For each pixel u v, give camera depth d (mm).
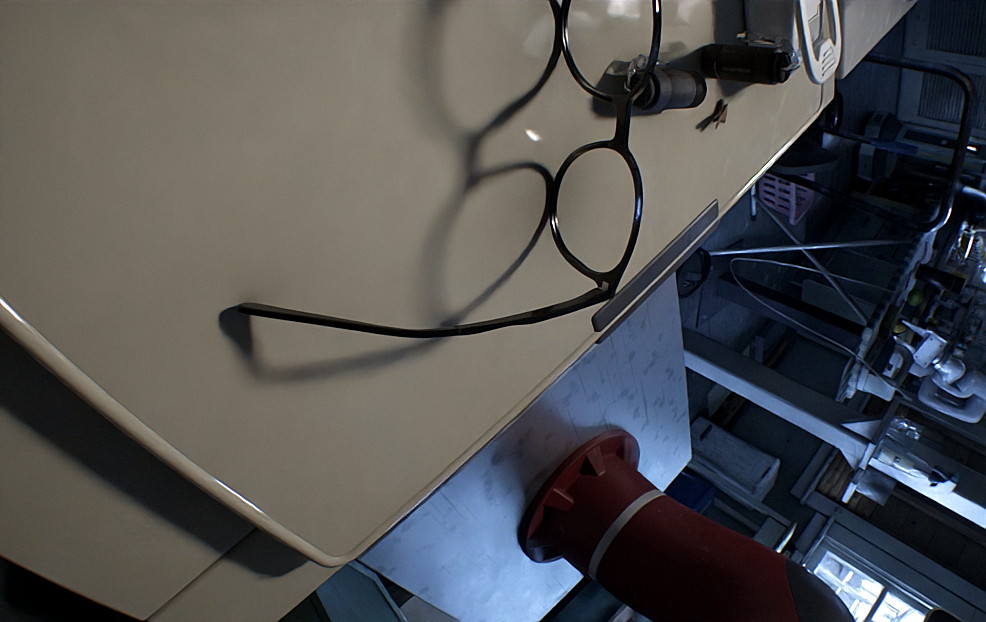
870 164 3177
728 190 318
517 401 260
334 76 143
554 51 190
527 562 610
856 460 1350
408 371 207
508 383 250
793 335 3483
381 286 183
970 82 636
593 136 221
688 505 2566
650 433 683
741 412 3190
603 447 587
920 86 3464
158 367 141
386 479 222
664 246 292
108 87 105
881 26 474
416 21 151
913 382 2836
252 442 172
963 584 1937
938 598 1951
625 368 566
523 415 478
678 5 223
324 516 207
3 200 98
